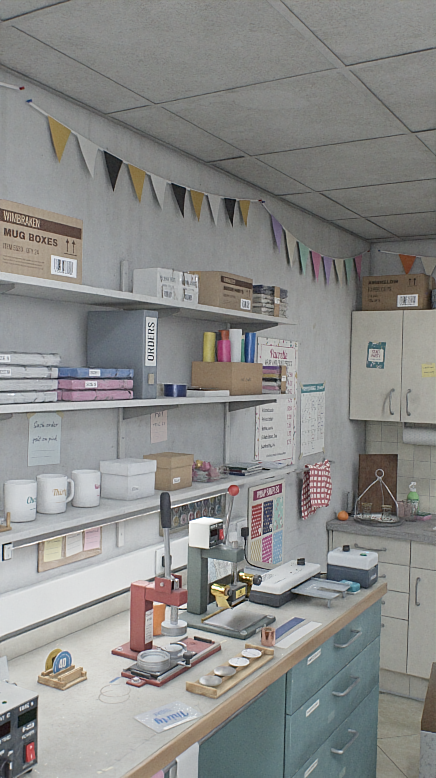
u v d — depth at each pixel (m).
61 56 1.875
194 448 2.847
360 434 4.442
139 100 2.175
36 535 1.782
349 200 3.412
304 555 3.782
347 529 3.956
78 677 1.908
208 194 2.859
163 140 2.566
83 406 1.913
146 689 1.865
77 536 2.266
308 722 2.292
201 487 2.457
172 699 1.811
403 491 4.402
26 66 1.950
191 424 2.823
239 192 3.086
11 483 1.896
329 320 3.970
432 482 4.314
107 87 2.087
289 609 2.522
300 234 3.619
